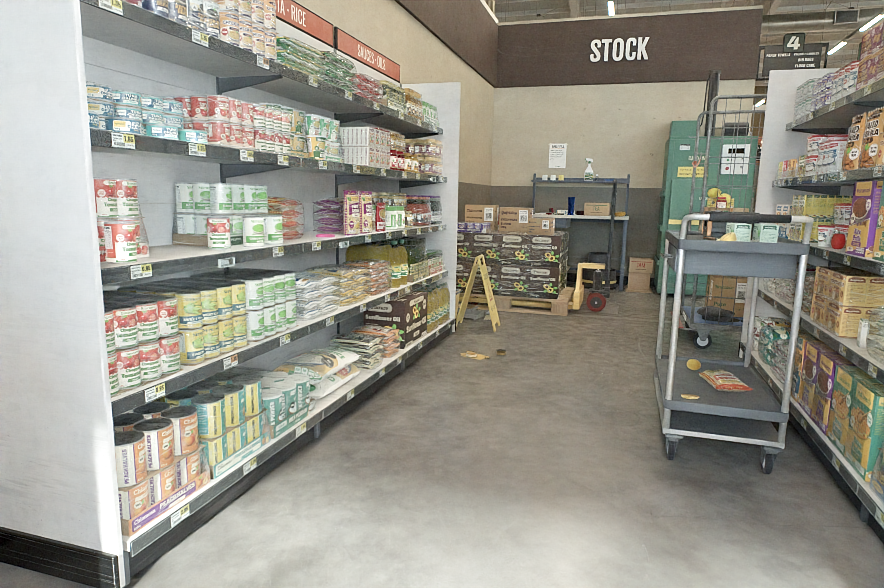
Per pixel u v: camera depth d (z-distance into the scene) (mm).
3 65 1315
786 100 3500
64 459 1450
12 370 1456
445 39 5196
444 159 4168
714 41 6492
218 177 2366
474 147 6555
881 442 1852
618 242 7149
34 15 1268
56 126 1297
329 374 2564
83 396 1399
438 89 4103
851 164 2430
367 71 3627
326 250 3276
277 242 2215
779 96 3507
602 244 7208
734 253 2223
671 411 2459
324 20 3082
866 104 2539
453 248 4250
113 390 1495
